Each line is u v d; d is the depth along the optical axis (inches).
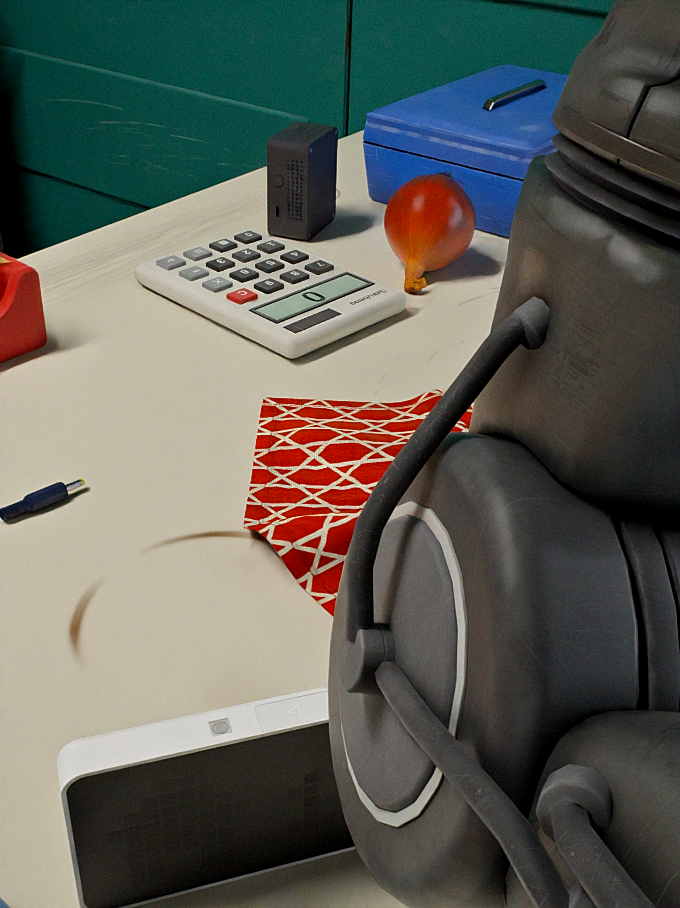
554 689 7.37
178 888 14.20
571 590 7.65
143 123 82.19
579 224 8.21
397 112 35.54
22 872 14.52
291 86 73.00
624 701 7.56
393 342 28.33
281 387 26.08
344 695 9.95
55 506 21.64
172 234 34.30
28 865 14.62
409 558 8.91
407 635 8.68
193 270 29.82
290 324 27.40
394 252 32.00
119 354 27.26
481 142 33.72
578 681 7.45
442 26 64.39
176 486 22.38
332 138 33.98
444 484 8.71
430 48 65.50
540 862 6.64
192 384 26.07
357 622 8.90
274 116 74.29
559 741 7.27
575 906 6.46
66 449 23.44
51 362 26.79
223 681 17.66
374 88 69.12
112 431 24.13
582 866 6.21
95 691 17.38
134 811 13.12
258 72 74.17
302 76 72.10
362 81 69.43
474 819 7.59
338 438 23.45
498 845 7.56
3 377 26.06
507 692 7.41
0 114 92.01
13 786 15.73
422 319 29.57
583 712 7.45
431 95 37.43
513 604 7.55
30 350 27.11
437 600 8.31
